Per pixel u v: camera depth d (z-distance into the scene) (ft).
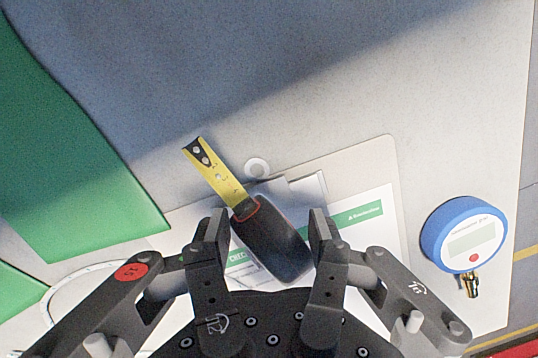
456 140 0.744
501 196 0.871
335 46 0.585
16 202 0.648
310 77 0.609
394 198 0.804
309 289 0.339
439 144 0.743
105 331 0.272
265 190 0.699
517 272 5.460
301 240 0.476
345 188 0.762
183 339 0.260
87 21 0.505
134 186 0.671
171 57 0.553
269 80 0.601
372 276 0.413
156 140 0.632
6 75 0.521
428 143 0.737
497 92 0.690
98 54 0.533
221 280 0.304
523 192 4.384
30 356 0.226
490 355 6.669
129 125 0.607
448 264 0.861
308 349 0.239
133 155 0.642
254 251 0.461
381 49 0.601
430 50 0.616
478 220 0.781
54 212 0.678
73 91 0.559
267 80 0.600
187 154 0.558
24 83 0.530
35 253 0.739
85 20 0.504
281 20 0.547
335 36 0.575
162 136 0.629
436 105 0.685
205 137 0.644
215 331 0.239
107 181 0.654
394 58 0.614
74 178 0.643
